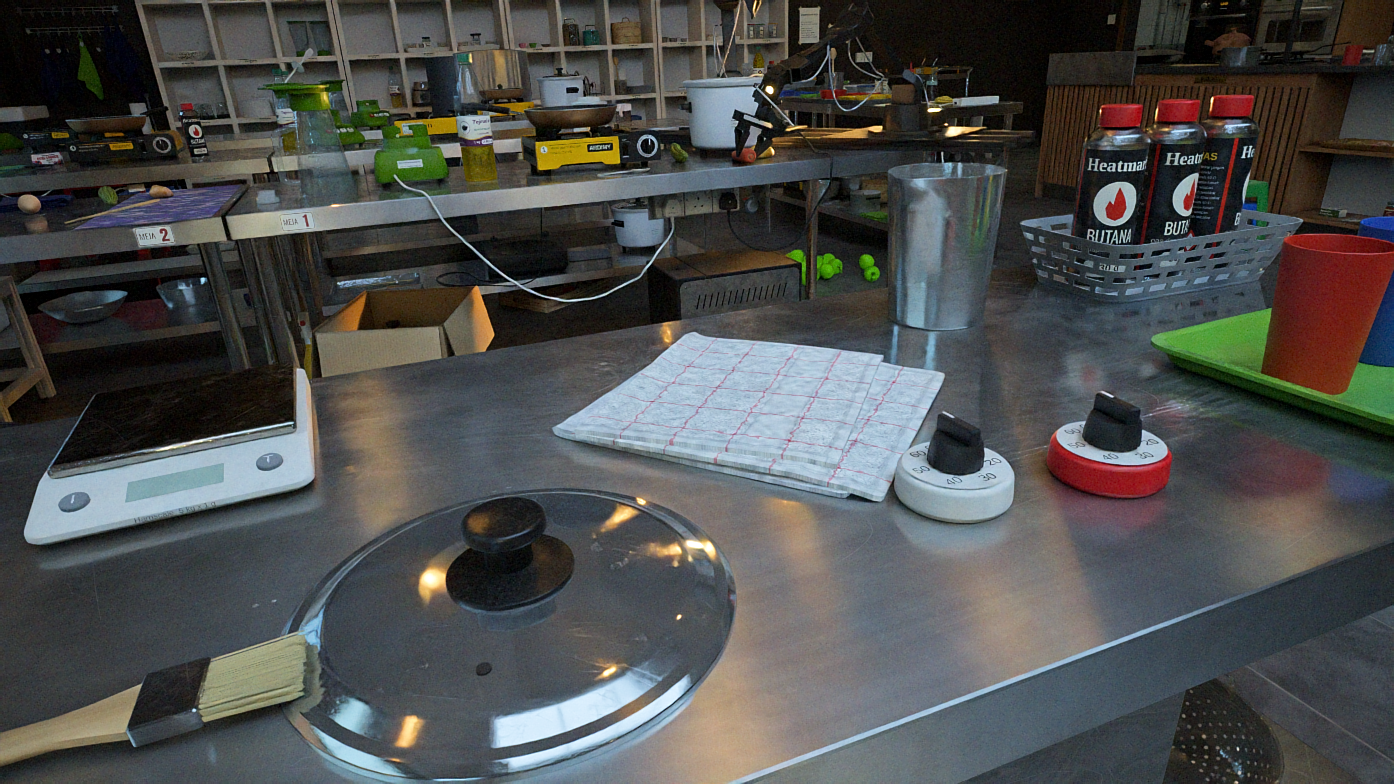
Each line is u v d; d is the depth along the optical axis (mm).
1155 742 447
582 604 401
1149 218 923
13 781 340
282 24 6051
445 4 6153
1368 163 4287
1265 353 661
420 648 378
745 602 430
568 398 705
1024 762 405
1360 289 593
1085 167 889
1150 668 407
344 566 463
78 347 3038
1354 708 1373
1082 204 901
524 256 3588
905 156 2331
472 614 396
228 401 641
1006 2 8262
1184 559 449
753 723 352
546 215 5104
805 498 529
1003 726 377
